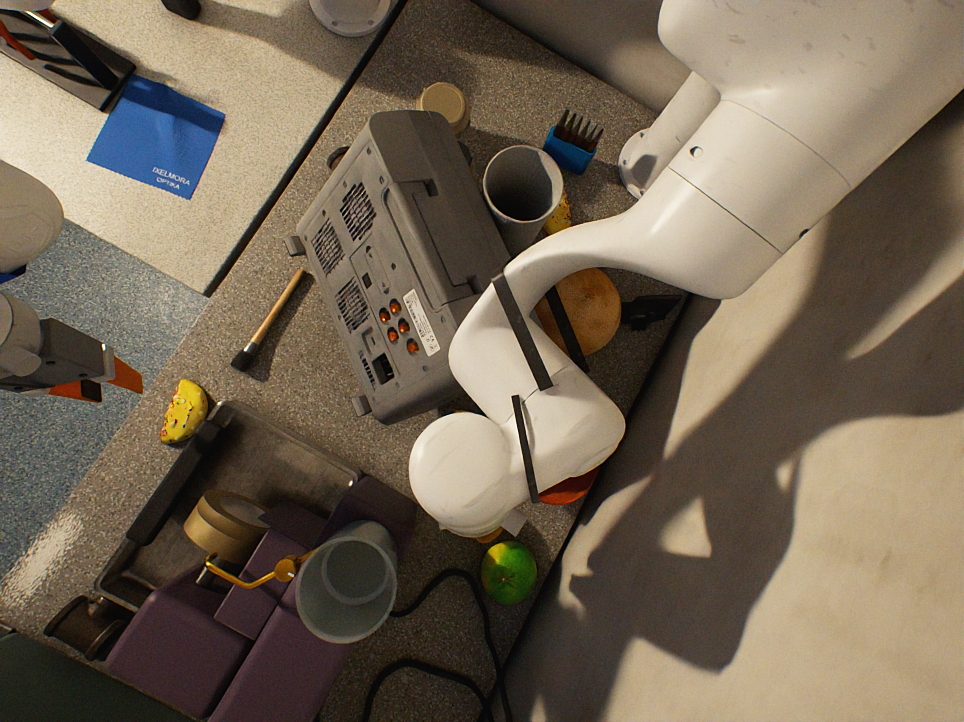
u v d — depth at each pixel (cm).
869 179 55.3
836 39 24.5
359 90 82.9
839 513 36.0
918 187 47.6
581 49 84.5
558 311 41.6
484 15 86.4
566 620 64.8
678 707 40.4
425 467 34.0
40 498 154.8
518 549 70.8
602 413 35.1
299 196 79.8
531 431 34.9
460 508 33.0
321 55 83.1
